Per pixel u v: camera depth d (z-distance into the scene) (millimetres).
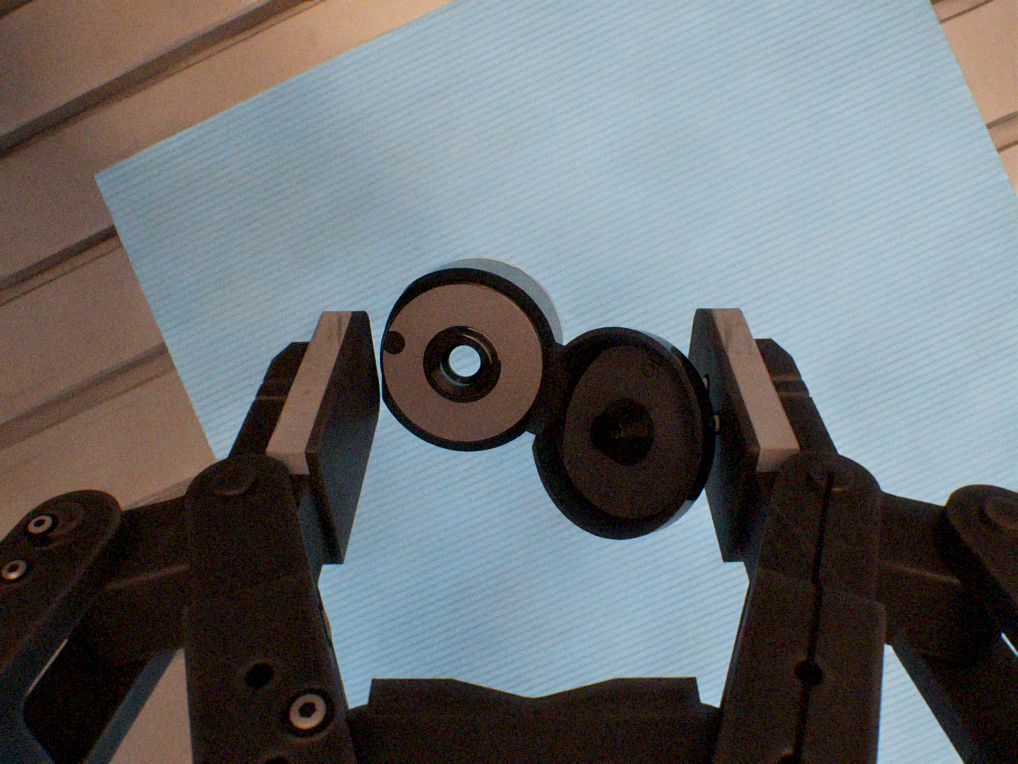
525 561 266
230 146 268
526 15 261
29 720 87
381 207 266
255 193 268
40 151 276
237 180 268
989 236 255
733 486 104
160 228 270
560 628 266
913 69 255
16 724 73
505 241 264
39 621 75
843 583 79
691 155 260
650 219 261
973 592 82
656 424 120
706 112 259
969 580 83
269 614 70
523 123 262
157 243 270
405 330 132
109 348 276
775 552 82
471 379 135
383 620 270
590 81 261
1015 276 255
